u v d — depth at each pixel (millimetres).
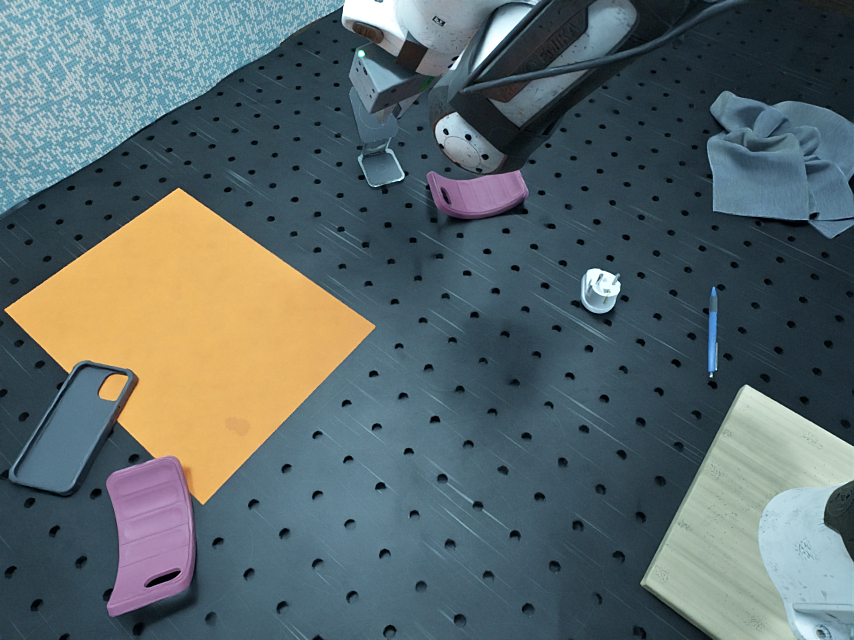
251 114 931
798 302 730
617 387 662
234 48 972
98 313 714
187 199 824
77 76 782
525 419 639
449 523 576
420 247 777
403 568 552
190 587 542
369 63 541
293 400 650
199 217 804
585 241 785
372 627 524
